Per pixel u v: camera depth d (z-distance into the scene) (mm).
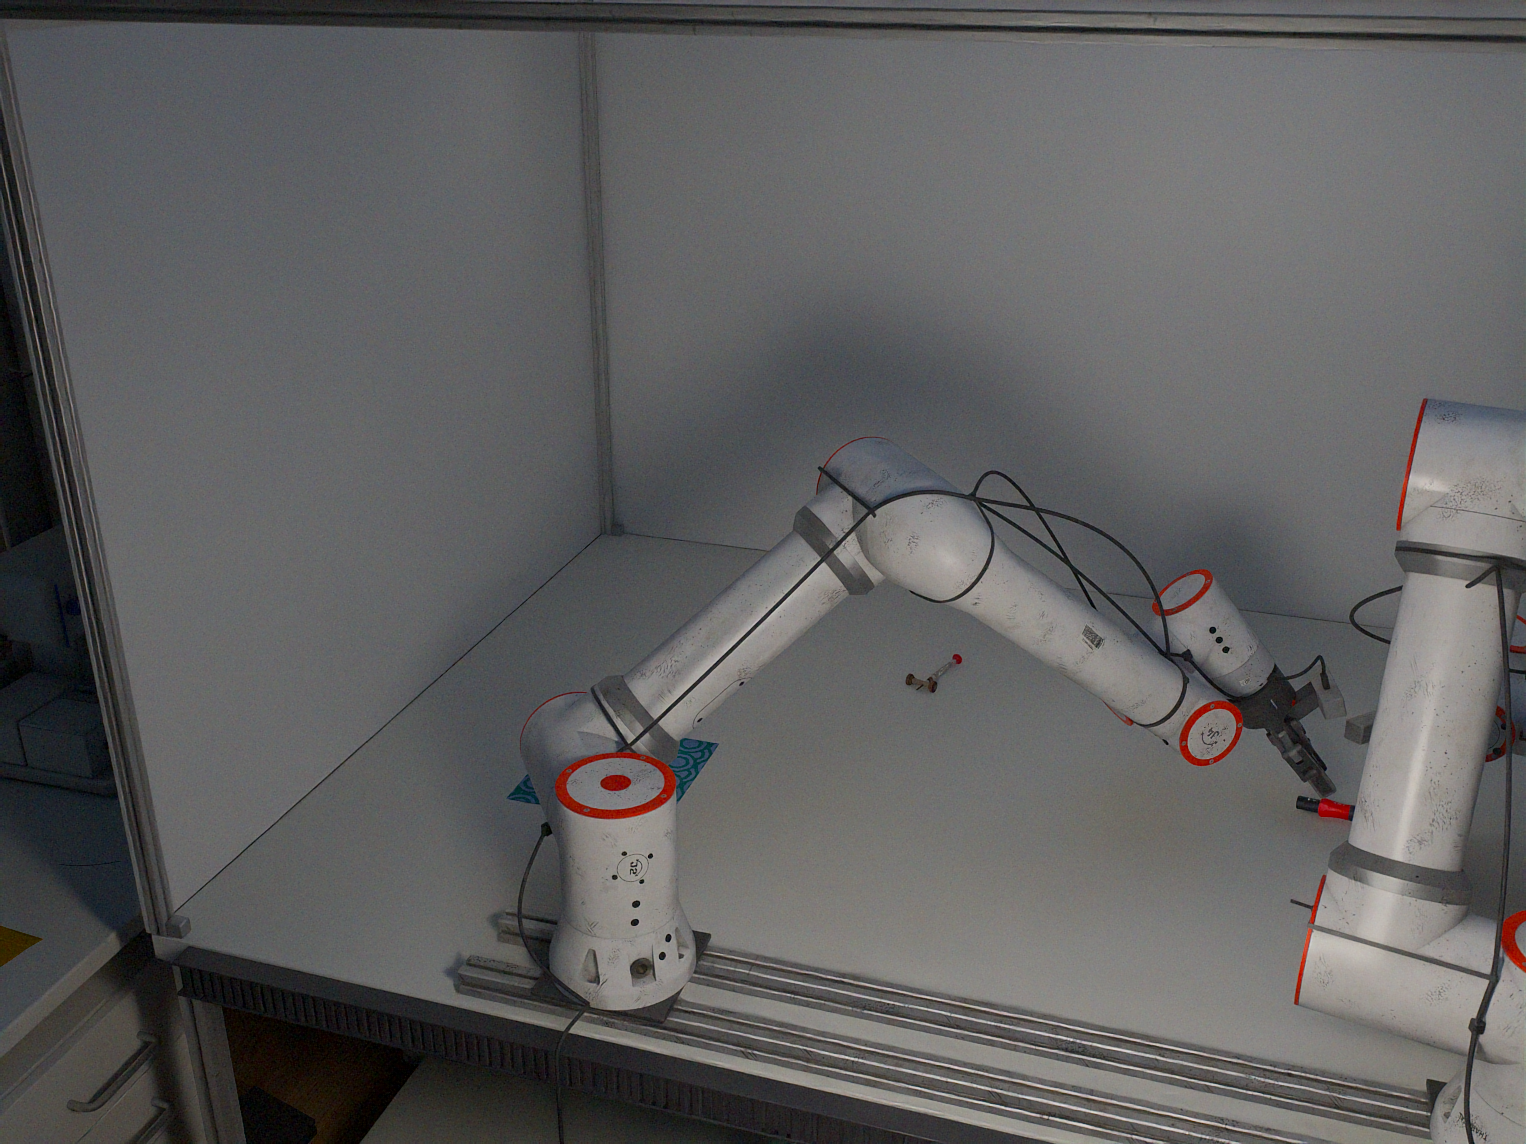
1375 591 2286
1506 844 1150
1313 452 2233
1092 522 2383
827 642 2246
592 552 2574
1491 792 1855
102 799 1930
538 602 2377
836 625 2302
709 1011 1422
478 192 2065
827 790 1852
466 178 2028
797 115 2274
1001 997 1489
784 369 2443
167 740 1565
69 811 1903
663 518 2622
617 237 2442
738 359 2461
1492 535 1181
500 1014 1464
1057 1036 1393
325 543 1807
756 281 2398
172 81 1448
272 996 1516
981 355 2332
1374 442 2200
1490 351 2103
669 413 2538
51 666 2041
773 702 2067
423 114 1900
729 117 2307
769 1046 1388
